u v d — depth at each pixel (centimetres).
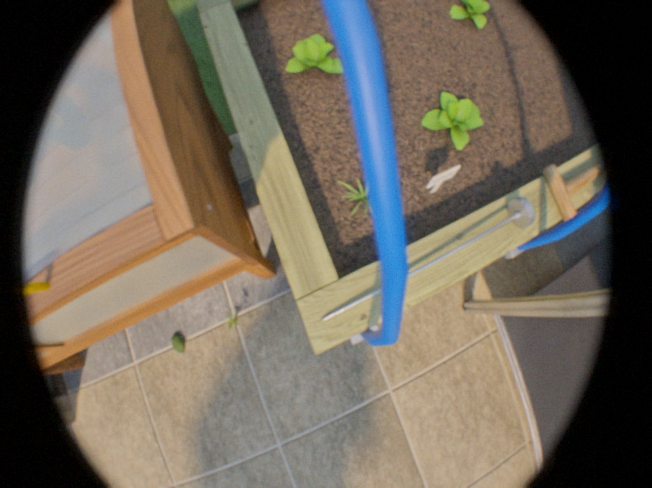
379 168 14.7
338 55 61.6
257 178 50.0
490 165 56.5
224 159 67.3
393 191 15.5
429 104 59.2
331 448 93.8
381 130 13.6
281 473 92.3
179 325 101.7
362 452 93.4
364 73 12.3
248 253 54.6
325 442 94.2
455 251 45.3
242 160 112.9
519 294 102.2
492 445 92.5
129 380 98.0
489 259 47.1
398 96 59.7
